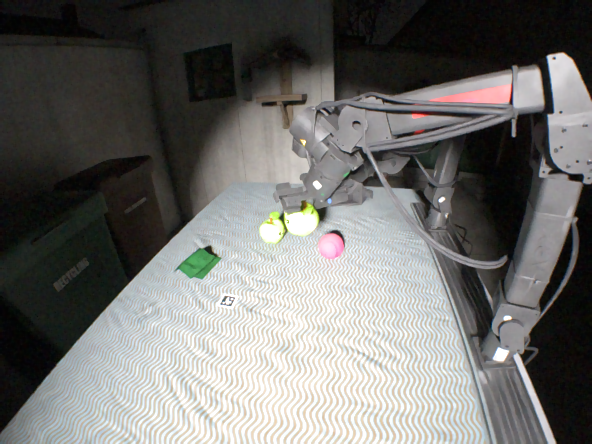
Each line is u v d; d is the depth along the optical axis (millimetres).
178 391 345
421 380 348
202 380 368
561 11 1726
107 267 926
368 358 401
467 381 329
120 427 273
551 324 1161
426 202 939
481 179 2744
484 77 195
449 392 320
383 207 912
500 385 285
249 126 2014
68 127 1203
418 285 551
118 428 271
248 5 1495
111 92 1497
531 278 238
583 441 562
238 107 1942
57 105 1092
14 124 853
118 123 1629
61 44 995
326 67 1671
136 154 1881
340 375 376
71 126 1224
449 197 638
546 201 200
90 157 1418
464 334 387
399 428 285
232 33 1626
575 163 158
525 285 246
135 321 473
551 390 818
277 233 704
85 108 1304
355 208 913
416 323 456
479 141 2497
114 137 1613
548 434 216
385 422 296
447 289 499
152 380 357
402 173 3613
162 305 521
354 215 866
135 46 1583
